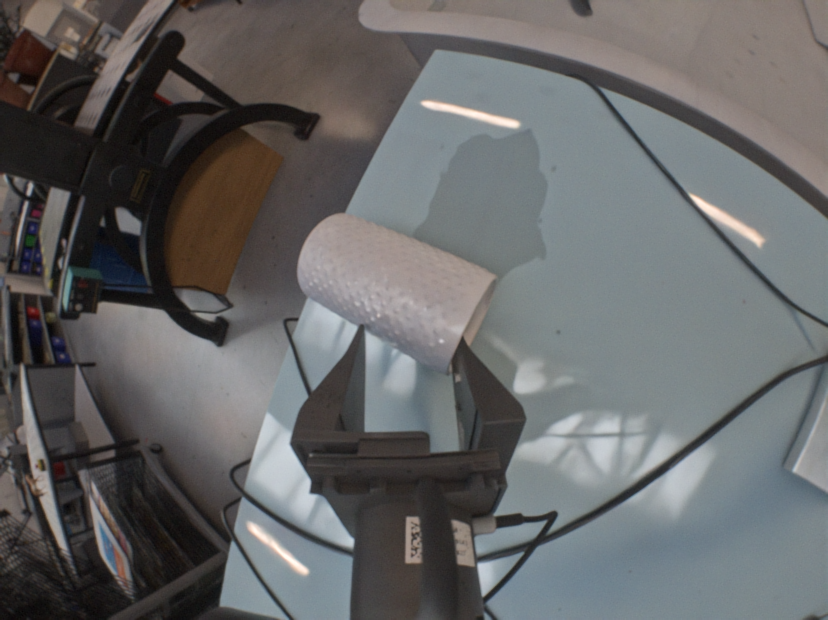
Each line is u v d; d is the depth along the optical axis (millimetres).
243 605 290
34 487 989
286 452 270
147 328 1743
